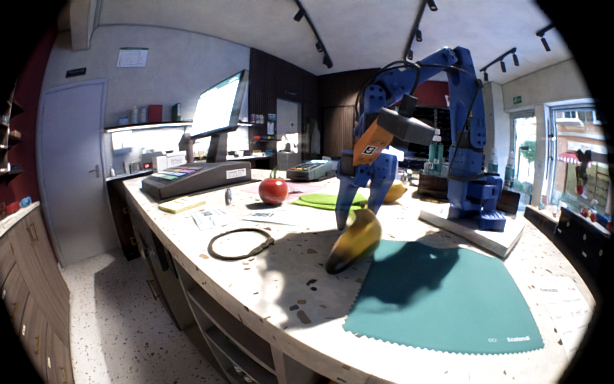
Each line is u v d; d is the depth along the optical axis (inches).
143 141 73.76
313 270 6.73
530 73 43.47
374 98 7.22
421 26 63.29
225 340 15.18
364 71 146.48
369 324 4.23
